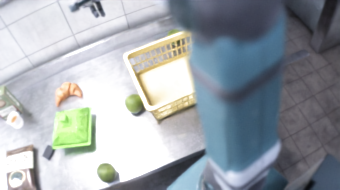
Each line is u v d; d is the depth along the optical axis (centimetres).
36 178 91.1
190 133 96.1
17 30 94.4
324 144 170.8
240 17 16.8
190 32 19.6
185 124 98.3
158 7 116.8
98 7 69.1
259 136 29.0
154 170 91.0
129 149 95.0
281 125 183.8
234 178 32.1
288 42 226.5
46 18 97.0
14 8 86.0
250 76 21.6
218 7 16.6
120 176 89.6
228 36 18.4
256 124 26.9
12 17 88.6
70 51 116.6
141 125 99.8
